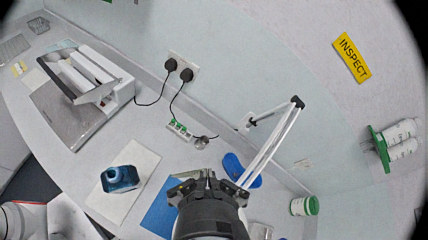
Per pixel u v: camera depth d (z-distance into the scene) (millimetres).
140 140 485
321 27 197
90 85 360
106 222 310
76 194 300
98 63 409
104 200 336
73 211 328
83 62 379
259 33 287
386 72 149
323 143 420
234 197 177
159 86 573
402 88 131
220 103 536
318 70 275
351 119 298
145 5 327
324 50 231
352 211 417
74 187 306
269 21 253
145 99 575
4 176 396
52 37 455
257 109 475
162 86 565
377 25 105
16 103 259
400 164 226
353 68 207
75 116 361
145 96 582
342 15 148
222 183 207
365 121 267
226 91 481
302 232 598
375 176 345
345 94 267
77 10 398
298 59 285
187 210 121
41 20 408
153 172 455
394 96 160
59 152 320
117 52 518
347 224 401
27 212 142
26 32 349
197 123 636
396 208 201
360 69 196
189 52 422
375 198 329
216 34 339
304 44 251
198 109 575
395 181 259
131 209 365
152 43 446
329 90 291
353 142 336
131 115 512
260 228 513
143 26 397
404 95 134
